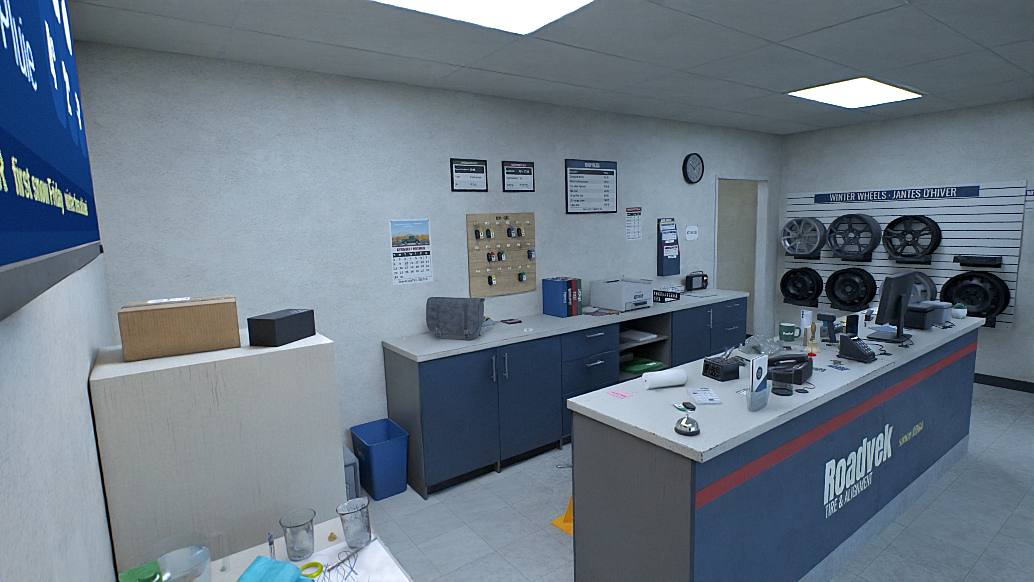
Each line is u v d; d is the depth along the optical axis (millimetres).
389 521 2995
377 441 3524
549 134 4184
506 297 4083
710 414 1957
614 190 4655
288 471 1655
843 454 2372
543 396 3671
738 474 1845
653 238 5048
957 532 2736
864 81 3722
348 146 3260
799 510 2160
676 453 1744
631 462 1917
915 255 5161
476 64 3056
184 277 2813
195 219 2818
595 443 2066
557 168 4265
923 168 5177
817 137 5938
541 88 3668
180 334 1572
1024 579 2379
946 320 3334
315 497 1713
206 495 1524
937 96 4325
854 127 5628
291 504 1670
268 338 1649
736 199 6813
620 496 1983
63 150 498
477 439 3372
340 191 3257
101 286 2230
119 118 2590
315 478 1708
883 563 2515
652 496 1851
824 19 2502
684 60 3102
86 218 644
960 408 3419
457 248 3785
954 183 4995
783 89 3921
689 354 4640
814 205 6025
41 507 713
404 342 3412
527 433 3616
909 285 3031
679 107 4468
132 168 2638
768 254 6324
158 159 2698
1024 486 3161
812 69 3387
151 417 1427
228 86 2851
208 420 1509
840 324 3261
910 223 5141
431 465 3188
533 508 3084
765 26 2572
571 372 3809
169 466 1463
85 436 1204
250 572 1154
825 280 6014
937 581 2384
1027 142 4562
